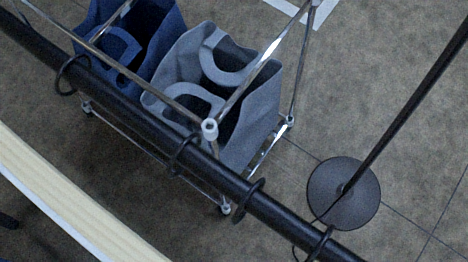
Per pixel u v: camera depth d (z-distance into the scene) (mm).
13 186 1598
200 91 1194
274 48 884
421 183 1563
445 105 1665
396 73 1717
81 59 1309
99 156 1631
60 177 284
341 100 1683
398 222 1518
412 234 1502
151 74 1316
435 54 1743
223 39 1319
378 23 1798
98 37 909
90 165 1620
